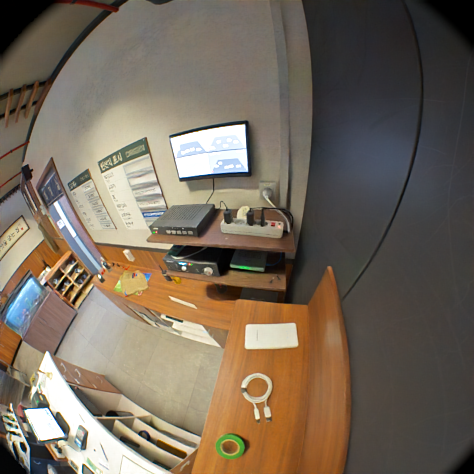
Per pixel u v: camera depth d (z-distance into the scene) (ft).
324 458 0.222
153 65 0.917
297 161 1.678
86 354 3.962
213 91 1.233
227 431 0.607
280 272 2.261
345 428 0.269
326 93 0.739
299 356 1.017
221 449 0.466
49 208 3.845
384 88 0.217
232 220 1.866
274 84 1.091
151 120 1.516
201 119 1.500
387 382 0.238
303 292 1.782
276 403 0.756
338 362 0.557
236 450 0.473
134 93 1.190
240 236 1.771
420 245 0.251
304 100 1.150
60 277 4.997
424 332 0.182
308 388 0.805
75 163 2.033
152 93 1.228
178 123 1.550
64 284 5.452
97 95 1.065
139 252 3.775
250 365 1.012
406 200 0.301
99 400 1.974
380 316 0.398
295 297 2.274
